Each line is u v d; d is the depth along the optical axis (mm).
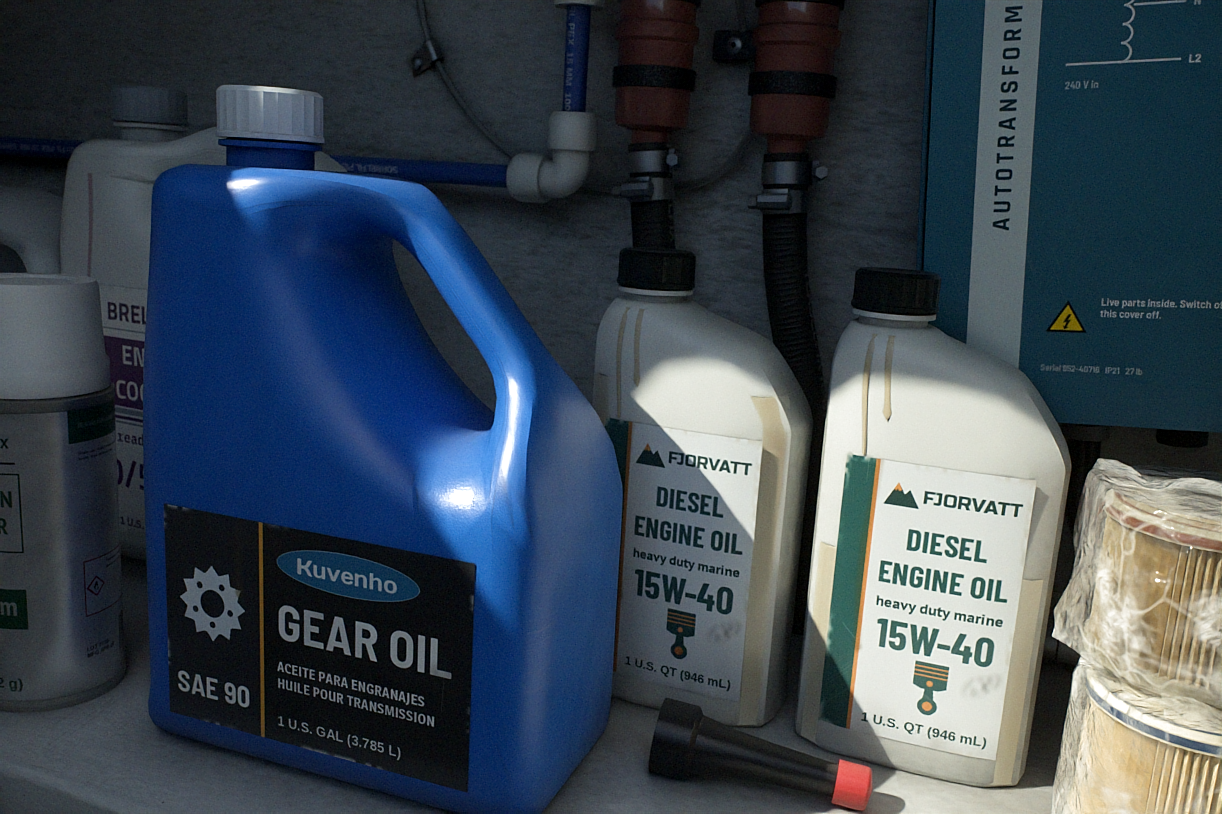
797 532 522
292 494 427
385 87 739
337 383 426
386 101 741
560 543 416
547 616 412
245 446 431
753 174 654
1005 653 469
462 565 404
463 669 413
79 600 502
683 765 464
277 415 424
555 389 437
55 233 728
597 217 698
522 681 411
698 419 501
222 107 448
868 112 623
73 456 488
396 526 412
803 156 599
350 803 445
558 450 428
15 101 870
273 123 444
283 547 432
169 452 445
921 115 612
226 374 430
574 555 429
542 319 726
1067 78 482
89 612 507
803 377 617
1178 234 476
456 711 417
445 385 474
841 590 490
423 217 432
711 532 508
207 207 424
